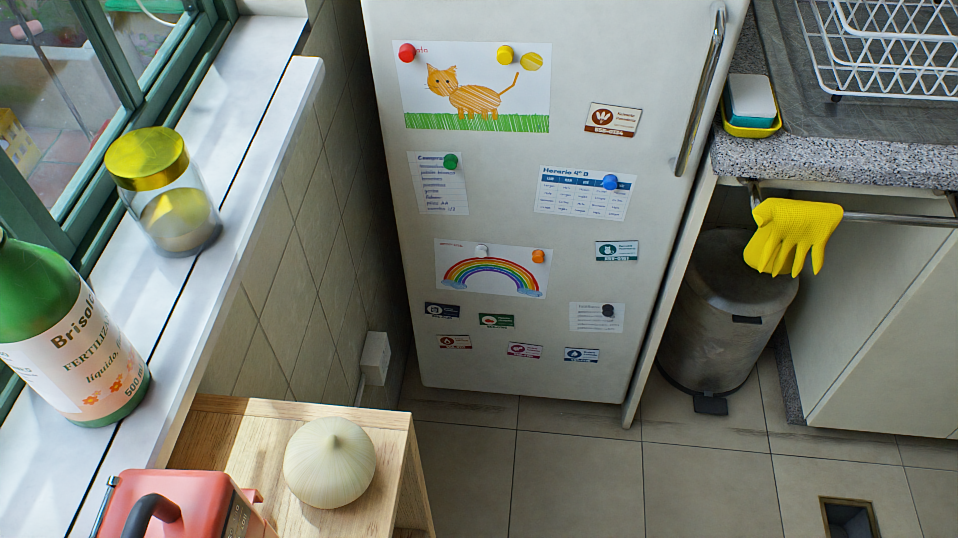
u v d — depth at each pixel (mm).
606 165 1040
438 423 1692
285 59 828
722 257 1505
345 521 564
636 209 1106
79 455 518
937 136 972
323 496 533
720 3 815
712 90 917
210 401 634
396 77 956
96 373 489
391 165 1090
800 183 1031
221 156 723
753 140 978
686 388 1715
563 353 1464
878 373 1365
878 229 1301
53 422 536
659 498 1569
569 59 904
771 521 1533
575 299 1310
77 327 458
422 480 731
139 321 594
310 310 983
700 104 878
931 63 1051
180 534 412
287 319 893
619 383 1535
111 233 657
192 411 628
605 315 1313
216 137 742
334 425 553
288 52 837
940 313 1200
